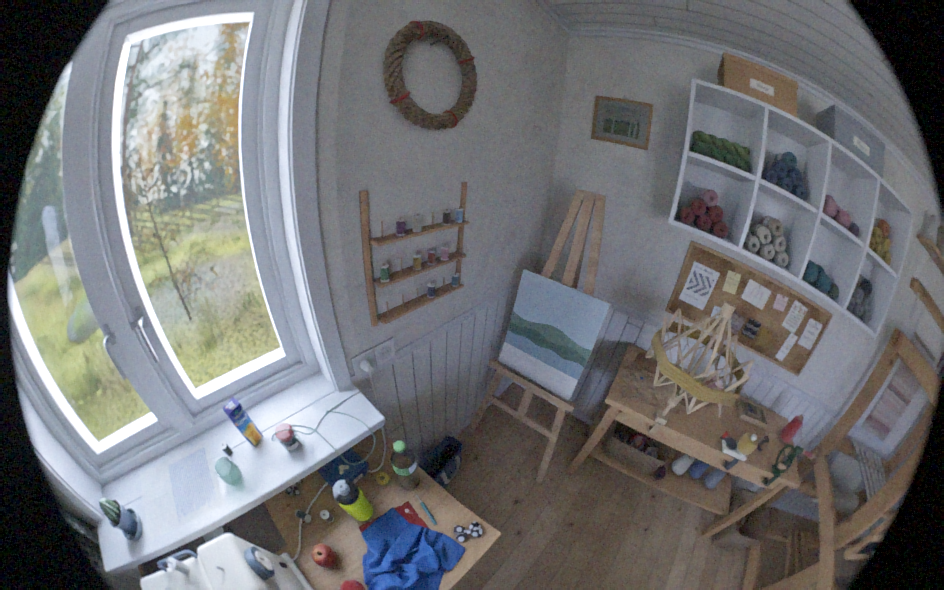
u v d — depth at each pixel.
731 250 0.893
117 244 0.200
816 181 0.399
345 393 0.738
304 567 0.367
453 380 1.328
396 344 0.902
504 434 1.668
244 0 0.185
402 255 0.784
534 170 1.201
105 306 0.179
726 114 0.672
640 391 1.052
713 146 0.677
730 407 0.908
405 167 0.666
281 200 0.522
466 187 0.871
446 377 1.260
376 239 0.665
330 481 0.595
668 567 0.730
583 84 1.060
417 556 0.470
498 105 0.834
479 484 1.335
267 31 0.286
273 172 0.483
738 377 0.659
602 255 1.359
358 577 0.394
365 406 0.710
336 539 0.476
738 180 0.742
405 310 0.821
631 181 1.123
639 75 0.867
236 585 0.137
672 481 1.081
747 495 0.813
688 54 0.656
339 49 0.373
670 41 0.668
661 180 1.024
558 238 1.051
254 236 0.525
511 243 1.281
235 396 0.565
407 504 0.624
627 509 1.140
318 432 0.588
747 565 0.460
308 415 0.637
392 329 0.861
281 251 0.579
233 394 0.567
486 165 0.922
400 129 0.600
